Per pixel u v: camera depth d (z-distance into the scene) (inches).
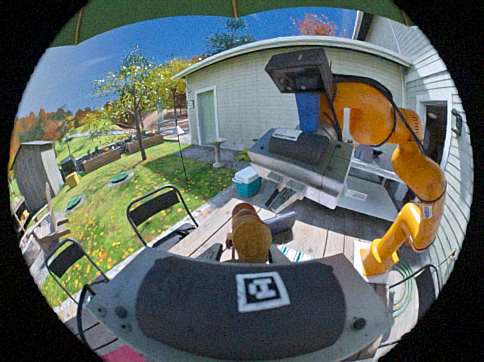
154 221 56.92
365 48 34.01
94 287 9.52
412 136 3.70
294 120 110.30
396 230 7.20
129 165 135.51
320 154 4.85
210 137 188.07
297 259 14.77
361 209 45.46
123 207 63.84
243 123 141.82
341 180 4.16
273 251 4.12
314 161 4.99
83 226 40.14
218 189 84.74
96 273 21.43
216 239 18.94
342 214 56.45
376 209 42.79
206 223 22.03
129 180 97.86
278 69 4.23
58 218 32.75
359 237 40.90
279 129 6.41
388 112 4.09
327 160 5.00
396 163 6.04
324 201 5.38
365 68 50.36
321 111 6.36
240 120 142.20
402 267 16.01
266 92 112.61
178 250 16.54
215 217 23.44
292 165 5.67
